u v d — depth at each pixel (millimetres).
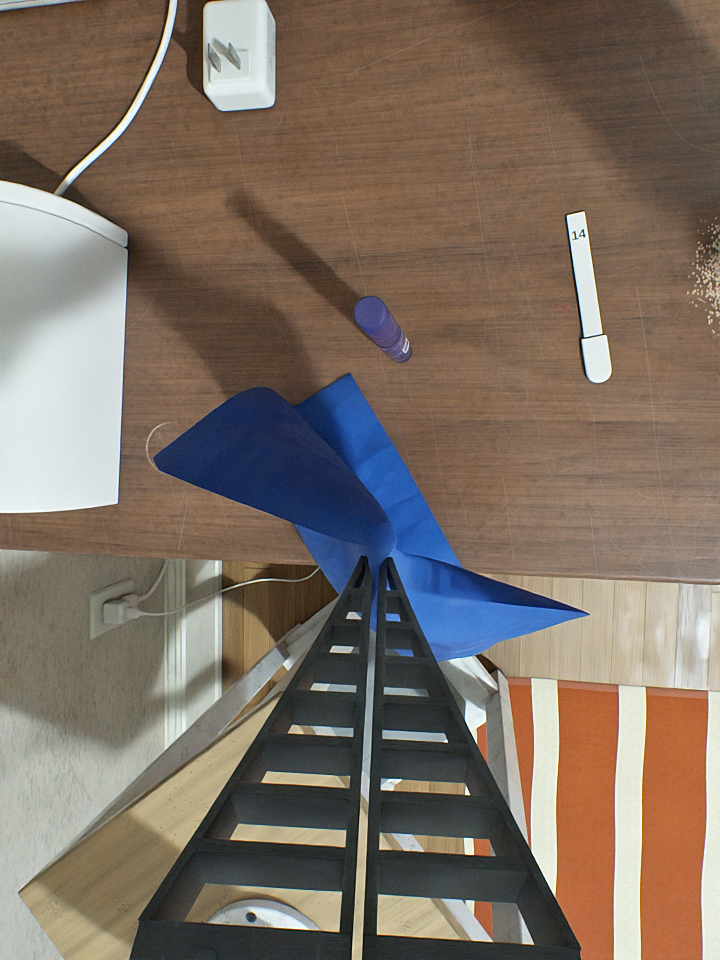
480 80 384
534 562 394
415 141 393
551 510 390
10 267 356
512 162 383
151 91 422
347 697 158
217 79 382
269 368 418
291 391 416
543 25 375
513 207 384
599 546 386
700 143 364
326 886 135
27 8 434
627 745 1195
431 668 166
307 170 406
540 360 386
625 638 1192
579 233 376
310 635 1142
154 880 504
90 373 401
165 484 436
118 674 992
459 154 388
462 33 384
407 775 154
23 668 782
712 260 366
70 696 875
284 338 415
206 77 387
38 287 365
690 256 368
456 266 392
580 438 385
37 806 813
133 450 438
